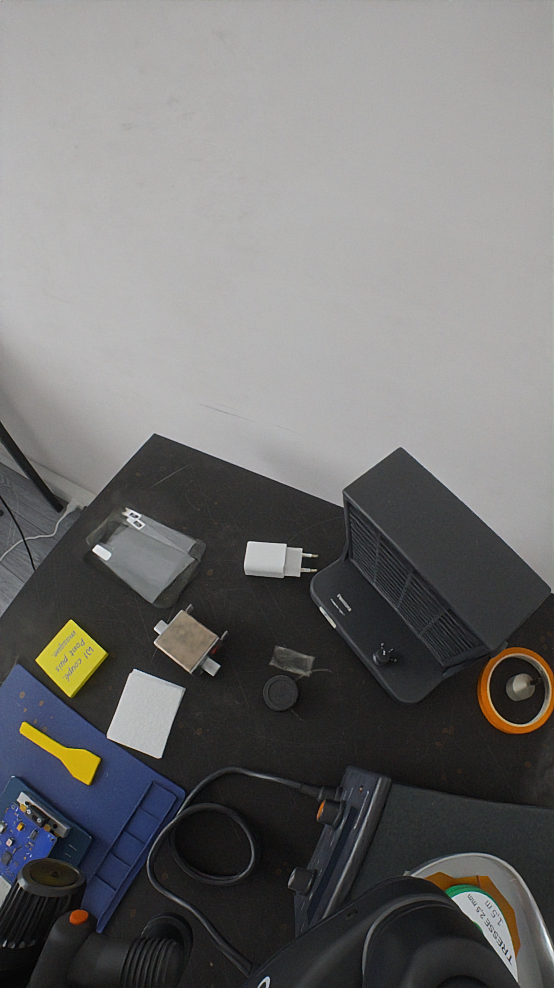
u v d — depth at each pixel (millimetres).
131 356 609
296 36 197
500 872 159
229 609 416
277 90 227
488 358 353
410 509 264
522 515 487
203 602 420
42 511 1370
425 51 179
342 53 194
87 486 1264
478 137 202
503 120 188
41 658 371
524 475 437
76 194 383
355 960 84
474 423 420
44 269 521
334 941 89
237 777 322
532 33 162
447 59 178
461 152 217
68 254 477
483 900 144
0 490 1427
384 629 382
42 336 679
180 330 515
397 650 370
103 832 279
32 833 249
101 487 1197
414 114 208
